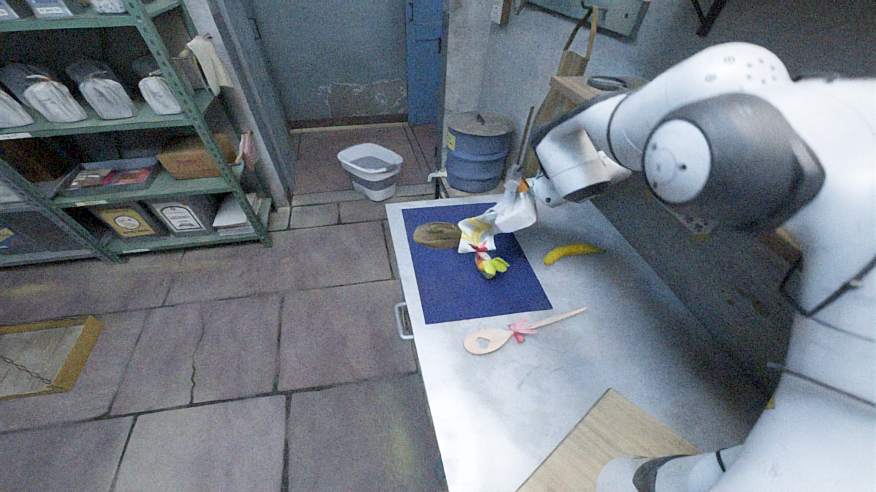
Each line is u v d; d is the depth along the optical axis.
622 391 0.630
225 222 1.833
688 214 0.244
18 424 1.229
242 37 1.696
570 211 1.038
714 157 0.201
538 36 1.208
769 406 0.246
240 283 1.793
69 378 1.336
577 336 0.717
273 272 1.859
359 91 2.986
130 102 1.286
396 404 1.367
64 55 1.344
